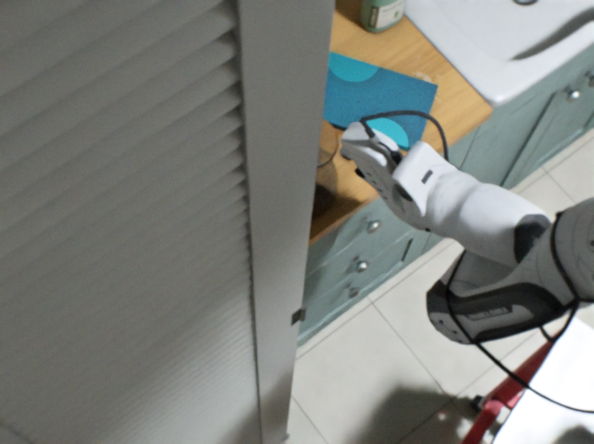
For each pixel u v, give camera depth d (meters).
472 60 1.492
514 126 1.743
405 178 1.109
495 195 1.081
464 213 1.088
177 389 0.971
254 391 1.282
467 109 1.456
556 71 1.581
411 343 2.166
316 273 1.613
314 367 2.140
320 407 2.104
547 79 1.585
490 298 1.028
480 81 1.477
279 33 0.479
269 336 1.041
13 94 0.387
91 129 0.444
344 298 1.994
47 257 0.526
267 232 0.733
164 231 0.600
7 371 0.616
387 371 2.139
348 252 1.644
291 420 2.091
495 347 2.166
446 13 1.689
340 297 1.958
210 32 0.440
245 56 0.475
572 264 0.920
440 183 1.126
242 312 0.896
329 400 2.110
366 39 1.505
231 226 0.679
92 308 0.627
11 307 0.544
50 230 0.504
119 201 0.521
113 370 0.769
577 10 1.699
